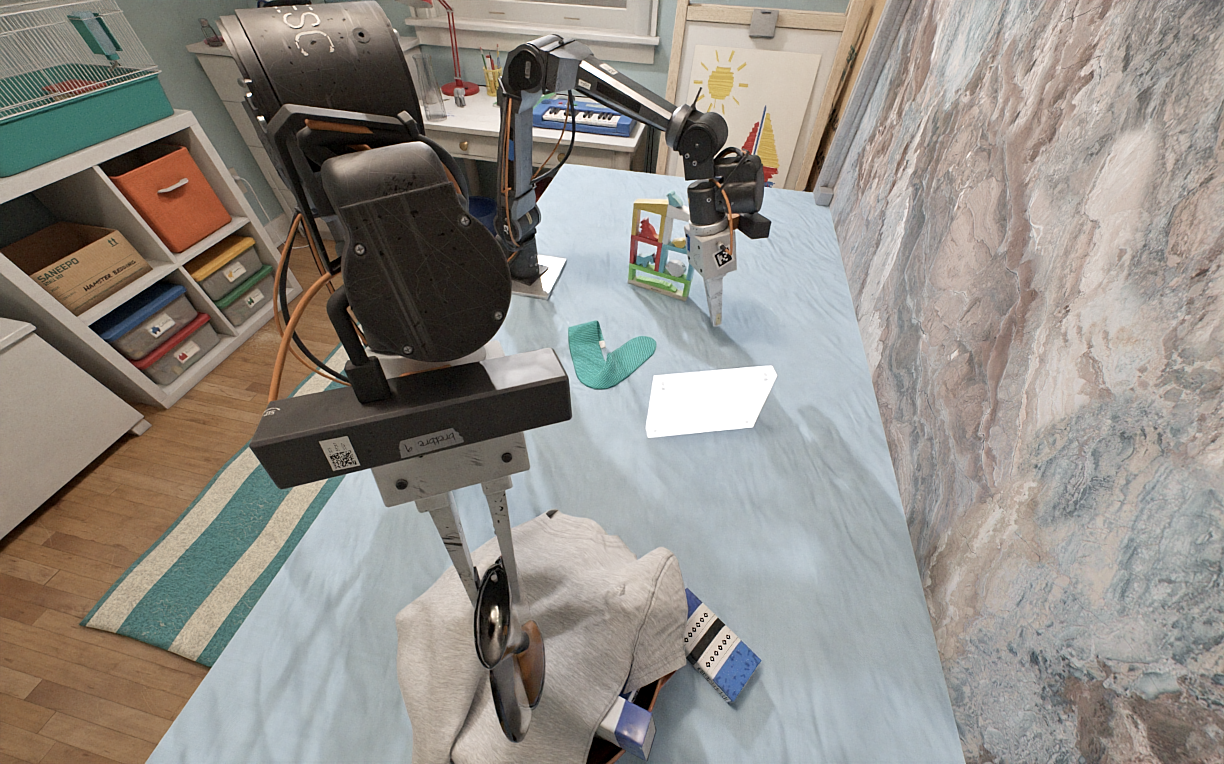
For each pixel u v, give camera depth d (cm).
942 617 51.2
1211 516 28.8
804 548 58.5
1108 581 34.2
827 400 75.8
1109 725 32.4
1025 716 38.9
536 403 19.3
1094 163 42.1
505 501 27.9
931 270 66.5
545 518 50.4
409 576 54.9
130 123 138.5
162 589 121.0
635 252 91.5
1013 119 54.5
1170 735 28.8
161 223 152.8
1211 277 31.2
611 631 37.8
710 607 53.4
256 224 183.0
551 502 62.0
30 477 128.5
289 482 17.2
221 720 45.1
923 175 74.1
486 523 59.7
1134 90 39.4
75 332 133.8
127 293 145.1
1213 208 31.8
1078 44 46.6
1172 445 31.7
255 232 184.6
